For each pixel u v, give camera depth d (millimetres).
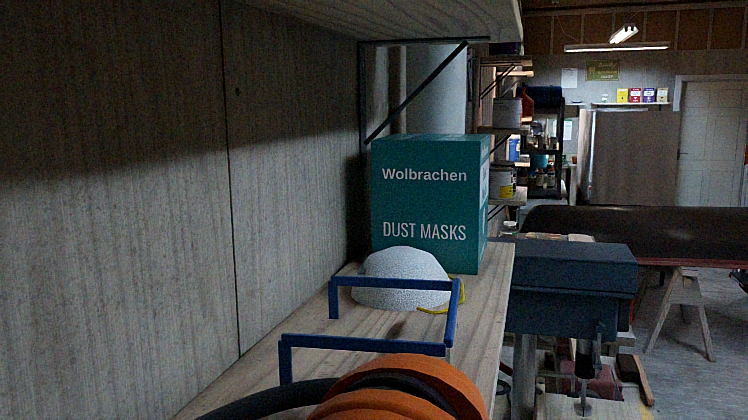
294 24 592
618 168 5496
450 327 437
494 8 524
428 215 733
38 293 296
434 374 302
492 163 2575
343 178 765
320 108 673
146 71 371
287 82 581
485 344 525
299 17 567
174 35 398
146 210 376
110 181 343
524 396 1246
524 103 5073
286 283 598
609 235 4188
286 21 573
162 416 402
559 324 1166
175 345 413
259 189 531
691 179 8291
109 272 345
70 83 311
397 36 747
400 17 575
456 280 550
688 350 4199
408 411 267
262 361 496
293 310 619
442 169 718
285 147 583
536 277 1141
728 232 3896
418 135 819
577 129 8415
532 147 5938
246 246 511
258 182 528
